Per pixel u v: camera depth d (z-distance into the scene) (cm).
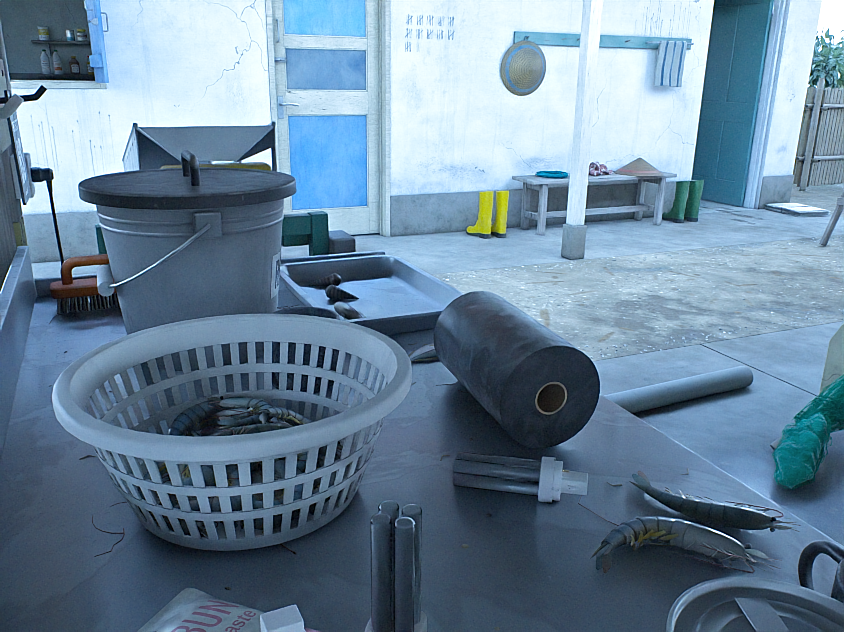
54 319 111.0
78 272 466.6
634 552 58.3
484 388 74.6
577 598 53.1
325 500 60.7
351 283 131.4
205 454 49.1
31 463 70.2
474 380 77.2
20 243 151.2
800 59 698.1
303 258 137.8
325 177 561.5
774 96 700.3
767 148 714.8
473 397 86.1
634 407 276.1
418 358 96.7
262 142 157.2
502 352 73.6
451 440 75.9
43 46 771.5
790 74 698.7
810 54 701.2
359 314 110.2
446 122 574.9
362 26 539.1
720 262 516.4
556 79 601.9
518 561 57.0
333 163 560.7
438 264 499.6
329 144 555.2
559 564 56.8
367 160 570.0
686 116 664.9
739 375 299.7
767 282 466.8
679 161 676.9
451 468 70.4
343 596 52.9
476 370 76.6
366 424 54.4
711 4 640.0
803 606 32.9
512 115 595.7
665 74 629.6
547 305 413.0
